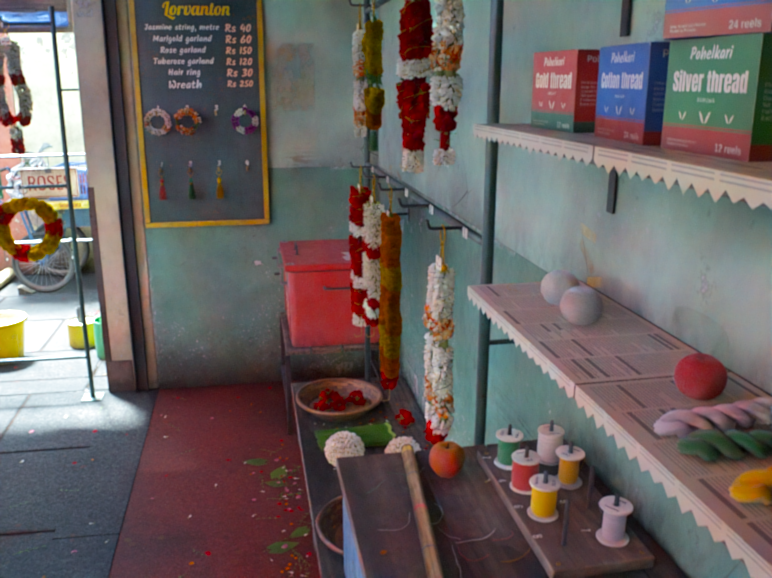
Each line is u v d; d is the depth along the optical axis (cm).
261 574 229.7
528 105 163.6
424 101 173.2
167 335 363.2
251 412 344.4
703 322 102.6
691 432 74.1
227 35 328.7
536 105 116.8
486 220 141.6
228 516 260.9
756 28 65.7
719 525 62.9
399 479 135.8
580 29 135.9
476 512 125.2
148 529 252.4
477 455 142.1
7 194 570.8
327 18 336.2
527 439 174.2
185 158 340.1
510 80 174.0
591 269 136.7
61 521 255.5
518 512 121.4
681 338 108.2
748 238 92.0
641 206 117.8
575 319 112.9
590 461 140.7
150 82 328.2
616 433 81.3
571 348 104.1
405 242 304.2
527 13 161.1
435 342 168.6
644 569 109.8
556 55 108.9
